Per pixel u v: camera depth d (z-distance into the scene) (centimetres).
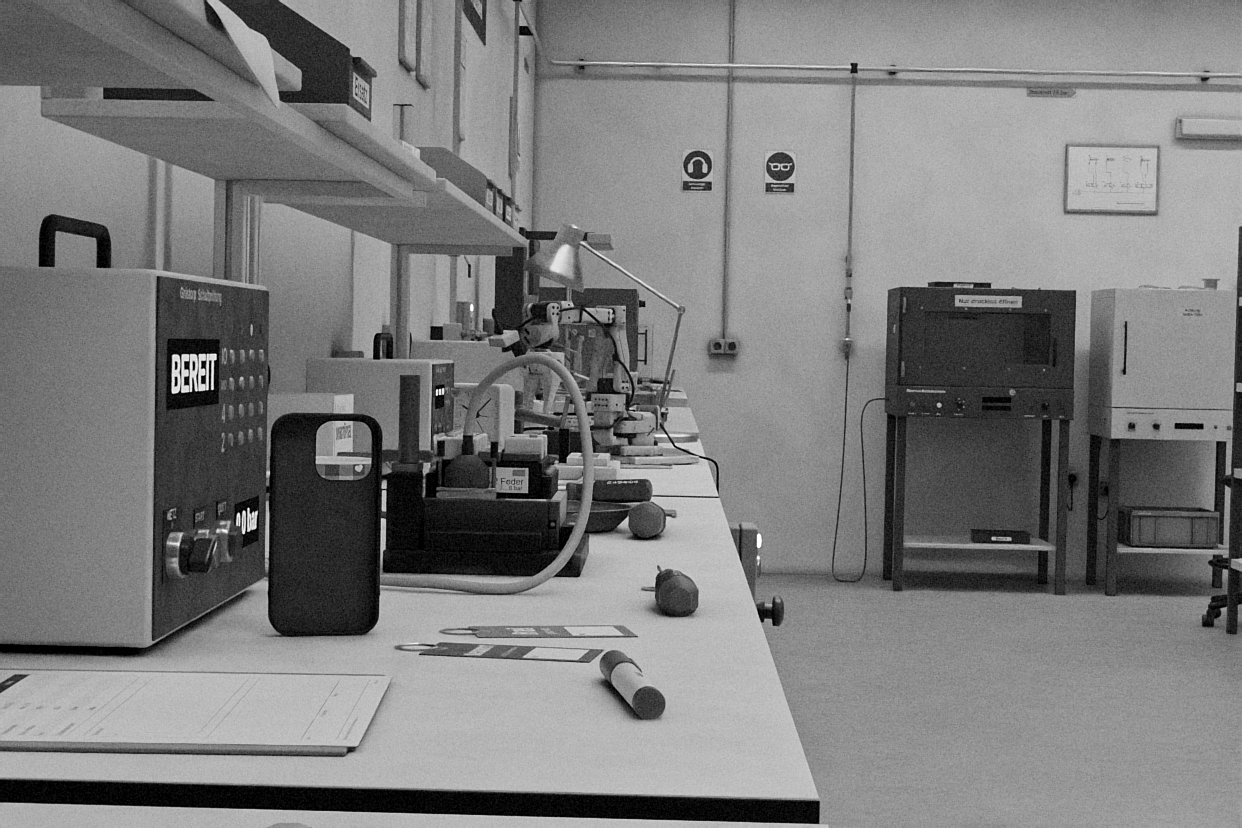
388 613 151.8
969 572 1012.7
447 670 126.2
